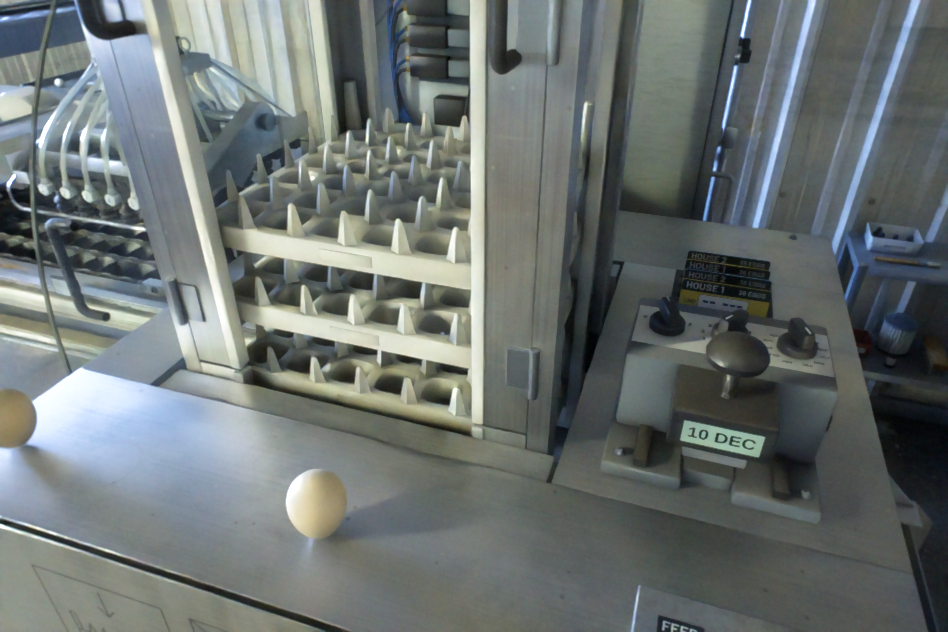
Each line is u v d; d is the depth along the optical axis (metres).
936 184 1.844
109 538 0.506
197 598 0.479
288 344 0.723
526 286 0.509
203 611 0.486
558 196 0.463
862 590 0.471
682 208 1.207
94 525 0.516
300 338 0.714
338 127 0.829
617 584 0.473
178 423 0.615
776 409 0.494
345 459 0.576
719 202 2.055
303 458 0.577
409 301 0.645
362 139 0.843
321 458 0.577
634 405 0.578
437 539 0.505
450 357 0.591
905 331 1.927
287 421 0.617
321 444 0.592
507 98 0.439
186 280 0.625
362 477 0.558
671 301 0.577
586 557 0.492
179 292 0.634
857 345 1.944
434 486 0.550
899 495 0.900
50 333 1.221
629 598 0.464
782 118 1.872
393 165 0.736
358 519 0.521
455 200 0.653
